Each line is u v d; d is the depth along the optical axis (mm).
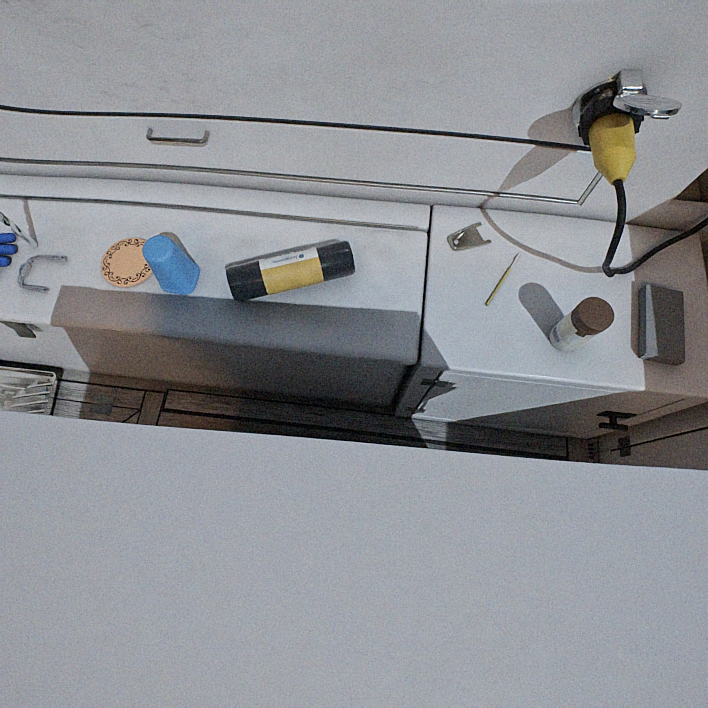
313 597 265
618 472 283
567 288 760
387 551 272
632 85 524
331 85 617
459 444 1152
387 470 288
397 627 259
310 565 271
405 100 626
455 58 553
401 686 248
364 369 883
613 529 272
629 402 792
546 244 788
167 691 250
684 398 727
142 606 265
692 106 572
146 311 766
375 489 284
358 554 272
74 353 1053
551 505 278
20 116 731
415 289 767
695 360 712
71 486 290
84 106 696
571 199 778
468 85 588
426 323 746
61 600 267
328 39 550
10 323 814
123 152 794
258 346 750
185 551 275
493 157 704
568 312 745
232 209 832
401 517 279
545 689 246
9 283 793
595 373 710
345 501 282
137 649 258
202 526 280
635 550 268
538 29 502
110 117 715
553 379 711
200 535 278
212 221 823
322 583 268
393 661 253
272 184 834
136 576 271
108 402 1210
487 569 268
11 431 303
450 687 247
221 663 255
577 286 760
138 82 642
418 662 252
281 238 807
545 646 252
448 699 245
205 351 900
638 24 492
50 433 302
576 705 243
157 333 757
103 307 771
